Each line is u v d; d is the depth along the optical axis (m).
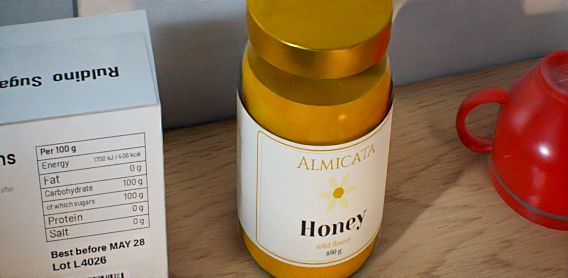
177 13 0.632
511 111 0.624
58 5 0.604
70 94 0.485
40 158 0.484
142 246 0.524
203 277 0.583
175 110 0.667
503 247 0.607
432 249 0.604
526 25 0.724
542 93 0.610
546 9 0.723
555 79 0.615
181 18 0.635
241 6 0.644
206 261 0.592
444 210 0.627
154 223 0.518
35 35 0.518
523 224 0.621
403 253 0.602
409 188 0.639
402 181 0.644
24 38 0.516
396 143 0.668
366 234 0.571
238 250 0.598
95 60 0.504
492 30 0.717
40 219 0.501
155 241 0.524
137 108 0.483
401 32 0.693
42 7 0.601
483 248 0.606
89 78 0.494
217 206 0.622
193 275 0.584
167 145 0.658
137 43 0.515
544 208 0.615
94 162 0.492
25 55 0.505
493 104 0.699
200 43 0.648
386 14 0.525
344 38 0.509
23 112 0.475
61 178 0.492
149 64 0.503
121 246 0.521
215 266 0.589
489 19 0.711
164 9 0.628
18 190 0.490
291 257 0.564
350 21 0.519
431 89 0.708
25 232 0.503
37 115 0.474
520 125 0.615
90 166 0.492
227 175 0.641
